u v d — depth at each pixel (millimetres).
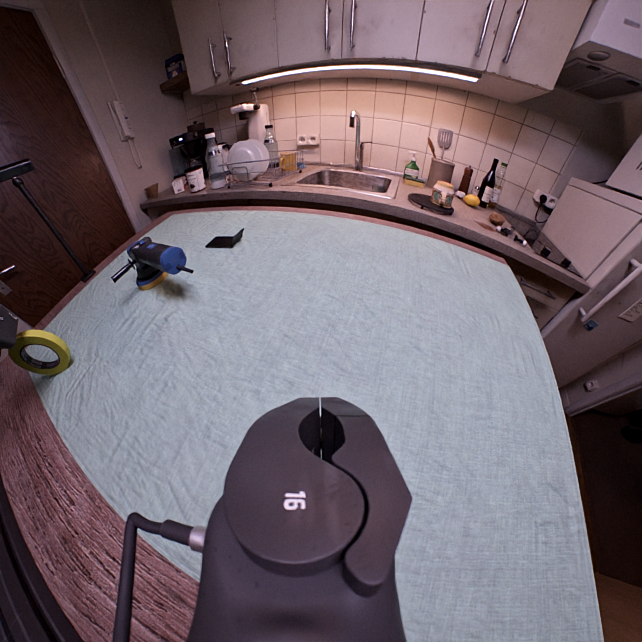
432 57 324
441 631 78
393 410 256
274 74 516
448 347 314
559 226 578
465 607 89
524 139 509
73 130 419
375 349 315
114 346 310
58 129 366
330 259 457
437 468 202
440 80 457
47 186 431
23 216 385
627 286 321
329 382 283
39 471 140
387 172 965
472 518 153
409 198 636
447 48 288
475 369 286
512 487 165
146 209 1026
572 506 124
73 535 106
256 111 763
